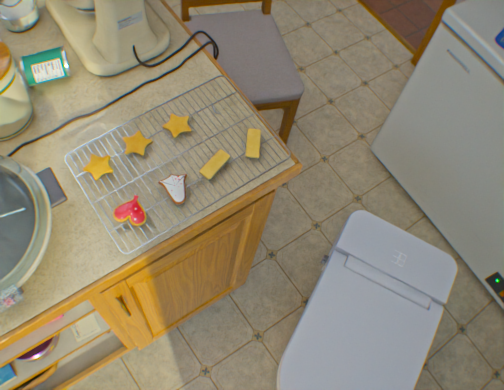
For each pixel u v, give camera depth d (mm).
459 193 1767
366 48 2456
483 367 1772
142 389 1632
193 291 1364
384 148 2035
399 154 1968
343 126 2214
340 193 2056
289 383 1265
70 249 895
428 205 1964
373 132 2217
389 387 1281
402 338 1347
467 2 1423
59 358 1297
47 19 1148
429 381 1733
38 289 855
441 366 1762
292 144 2142
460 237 1881
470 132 1575
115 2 931
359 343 1330
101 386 1620
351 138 2189
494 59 1343
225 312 1785
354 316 1364
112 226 925
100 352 1562
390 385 1284
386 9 2616
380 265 1442
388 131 1956
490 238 1731
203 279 1322
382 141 2023
